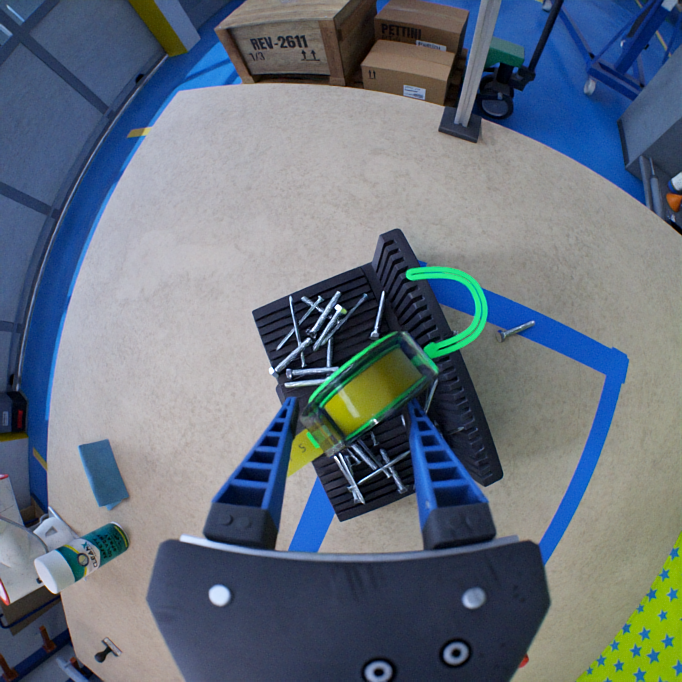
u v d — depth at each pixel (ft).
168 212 1.357
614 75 2.910
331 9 2.377
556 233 1.083
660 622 0.567
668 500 0.858
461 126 1.136
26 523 4.178
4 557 0.753
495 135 1.149
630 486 0.930
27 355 5.086
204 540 0.257
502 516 1.038
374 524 1.113
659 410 0.932
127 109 5.246
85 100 4.014
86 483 1.343
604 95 3.517
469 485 0.300
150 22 3.804
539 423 1.049
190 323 1.282
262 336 1.133
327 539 1.133
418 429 0.391
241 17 2.605
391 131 1.221
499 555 0.202
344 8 2.401
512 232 1.115
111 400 1.332
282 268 1.237
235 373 1.234
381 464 0.998
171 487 1.248
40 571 0.688
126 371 1.325
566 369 1.045
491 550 0.210
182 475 1.242
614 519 0.928
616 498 0.940
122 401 1.319
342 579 0.202
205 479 1.225
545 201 1.098
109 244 1.415
